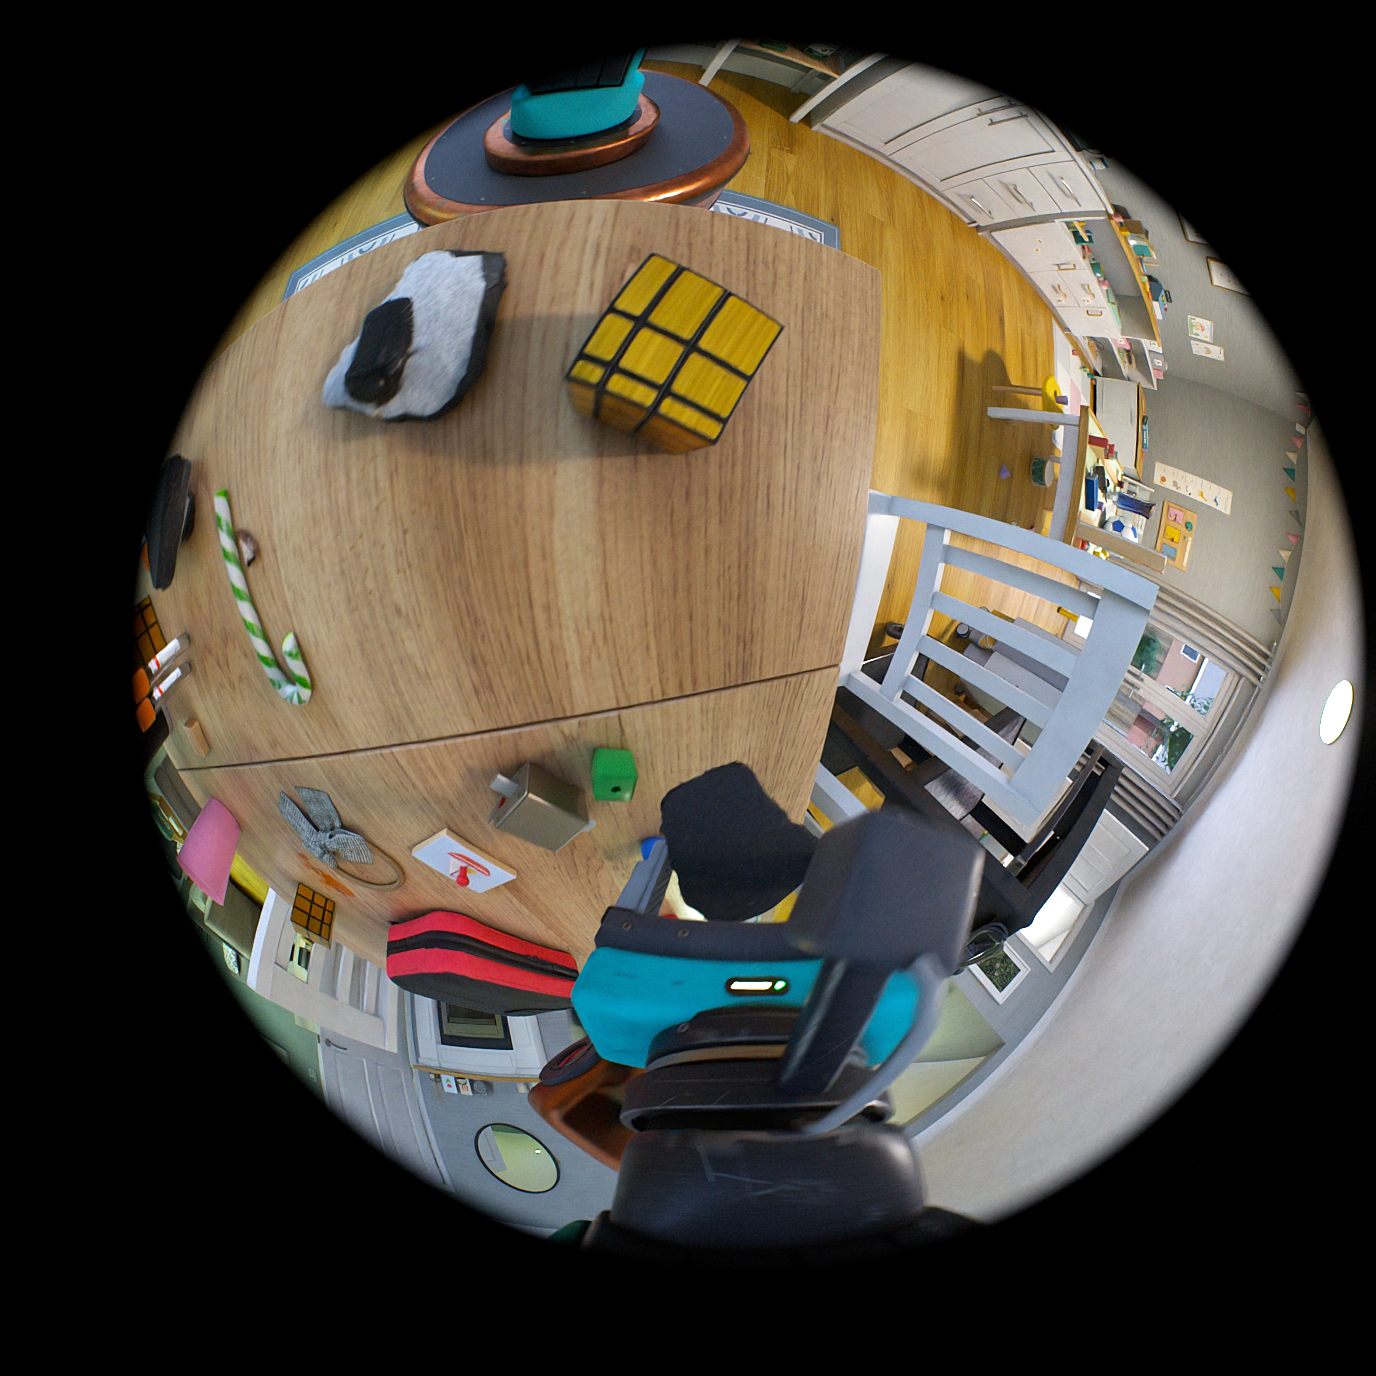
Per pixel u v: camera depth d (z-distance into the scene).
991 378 1.013
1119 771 0.577
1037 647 0.404
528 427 0.115
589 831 0.240
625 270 0.090
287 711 0.087
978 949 0.459
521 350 0.094
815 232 0.520
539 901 0.258
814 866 0.055
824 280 0.121
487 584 0.138
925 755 1.431
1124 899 1.502
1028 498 1.489
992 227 0.468
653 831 0.269
